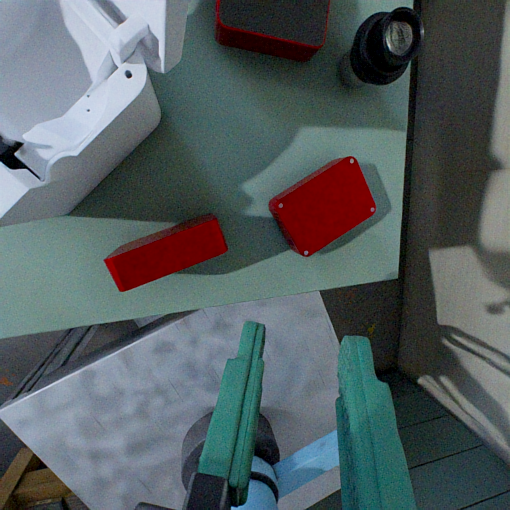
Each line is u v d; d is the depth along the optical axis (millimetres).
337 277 299
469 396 1101
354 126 264
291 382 478
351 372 122
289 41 211
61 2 152
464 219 1035
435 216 1160
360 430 103
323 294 1307
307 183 240
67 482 432
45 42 174
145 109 174
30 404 390
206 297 273
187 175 243
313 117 254
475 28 905
